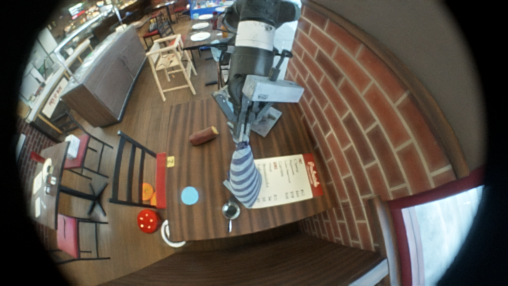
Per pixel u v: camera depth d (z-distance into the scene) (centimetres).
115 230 95.4
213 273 53.0
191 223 51.8
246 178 40.1
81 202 99.4
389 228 29.4
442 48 10.8
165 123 163.0
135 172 130.3
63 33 172.1
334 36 43.2
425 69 17.0
